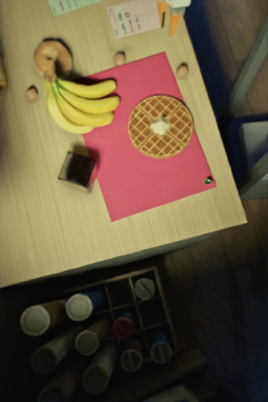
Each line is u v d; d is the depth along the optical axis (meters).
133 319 1.474
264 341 1.851
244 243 1.930
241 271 1.908
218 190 1.060
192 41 2.120
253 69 1.348
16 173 1.076
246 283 1.897
